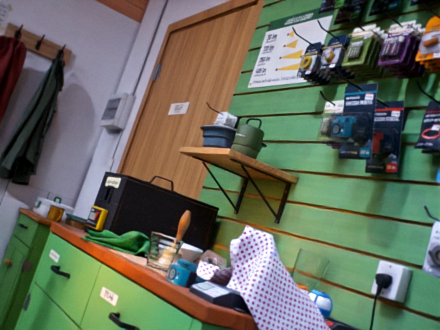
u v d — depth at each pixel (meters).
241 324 1.061
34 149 3.353
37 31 3.496
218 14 2.787
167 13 3.444
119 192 1.894
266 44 2.259
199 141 2.506
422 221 1.351
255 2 2.518
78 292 1.579
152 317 1.184
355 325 1.410
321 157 1.742
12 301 2.999
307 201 1.725
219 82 2.542
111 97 3.542
